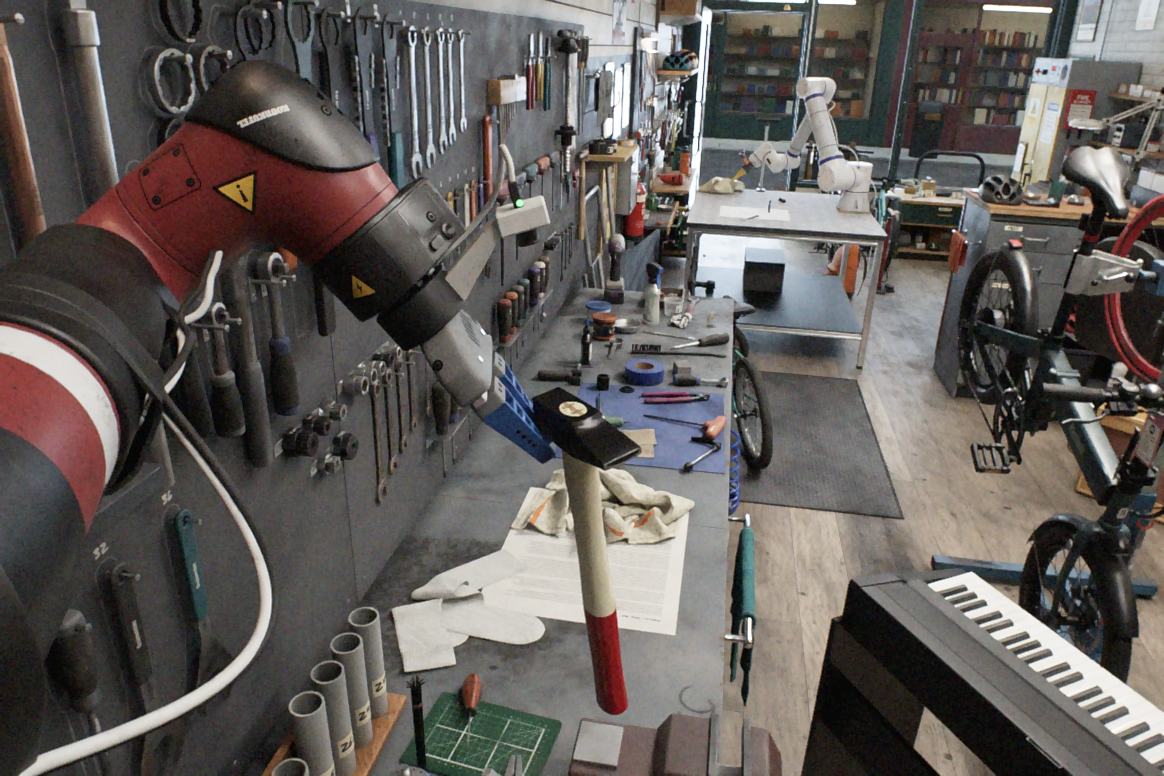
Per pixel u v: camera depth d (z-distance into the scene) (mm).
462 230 592
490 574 1414
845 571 3003
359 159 531
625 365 2246
